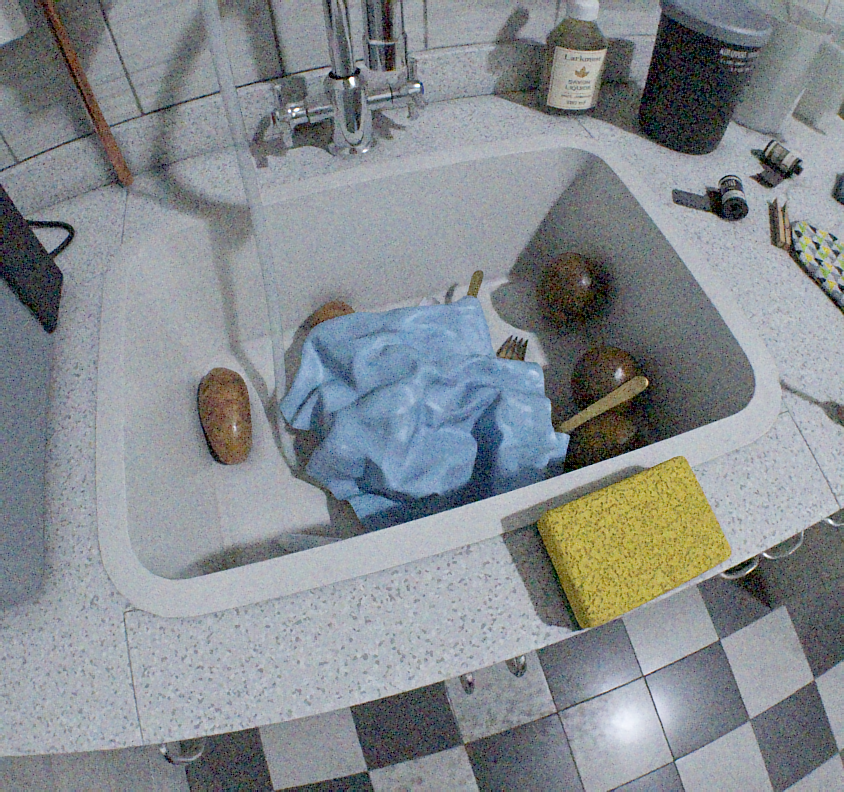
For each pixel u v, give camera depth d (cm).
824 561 86.8
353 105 46.1
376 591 30.9
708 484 33.3
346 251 54.8
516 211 56.6
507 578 31.0
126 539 32.1
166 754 37.0
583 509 29.2
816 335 39.1
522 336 60.8
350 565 31.3
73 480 34.6
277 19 44.0
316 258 54.3
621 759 93.0
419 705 100.8
